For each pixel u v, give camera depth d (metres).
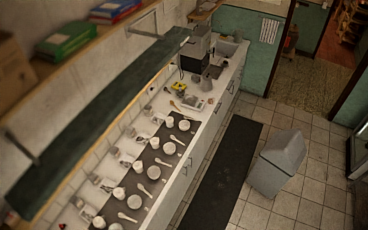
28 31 0.787
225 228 2.051
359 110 2.537
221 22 2.773
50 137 1.106
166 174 1.538
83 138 0.824
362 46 3.763
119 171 1.564
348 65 3.873
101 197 1.426
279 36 2.505
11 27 0.708
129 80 1.053
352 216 1.969
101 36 0.919
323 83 3.491
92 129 0.854
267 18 2.425
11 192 0.660
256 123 2.950
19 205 0.628
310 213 2.066
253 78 3.150
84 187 1.476
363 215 1.790
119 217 1.331
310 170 2.417
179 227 2.081
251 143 2.734
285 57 3.834
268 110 3.107
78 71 1.149
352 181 2.250
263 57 2.827
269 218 2.084
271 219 2.075
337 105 2.691
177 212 2.194
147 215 1.341
